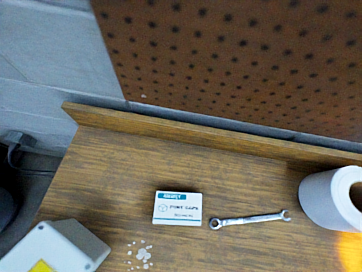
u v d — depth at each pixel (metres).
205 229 0.428
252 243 0.427
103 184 0.443
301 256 0.428
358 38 0.181
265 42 0.200
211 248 0.414
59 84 0.390
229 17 0.180
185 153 0.499
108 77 0.342
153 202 0.439
